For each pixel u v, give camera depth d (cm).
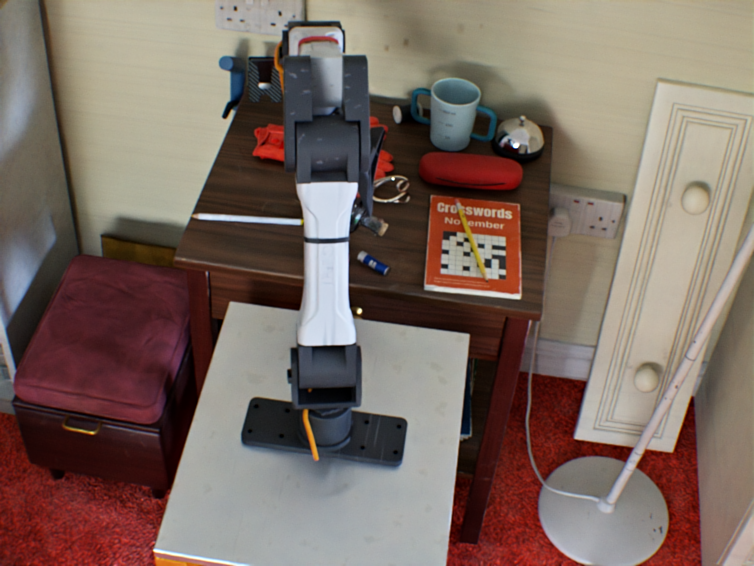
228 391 137.7
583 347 217.1
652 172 179.6
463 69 177.9
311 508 125.7
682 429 214.7
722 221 182.7
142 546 188.8
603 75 174.3
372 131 149.6
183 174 203.3
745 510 170.7
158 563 122.1
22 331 194.0
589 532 193.4
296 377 125.5
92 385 176.3
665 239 185.8
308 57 115.1
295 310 158.1
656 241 186.7
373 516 125.4
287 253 154.0
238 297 158.1
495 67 176.7
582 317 212.6
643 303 193.2
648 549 192.0
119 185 207.8
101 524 191.4
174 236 214.9
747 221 189.7
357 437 132.4
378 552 121.9
